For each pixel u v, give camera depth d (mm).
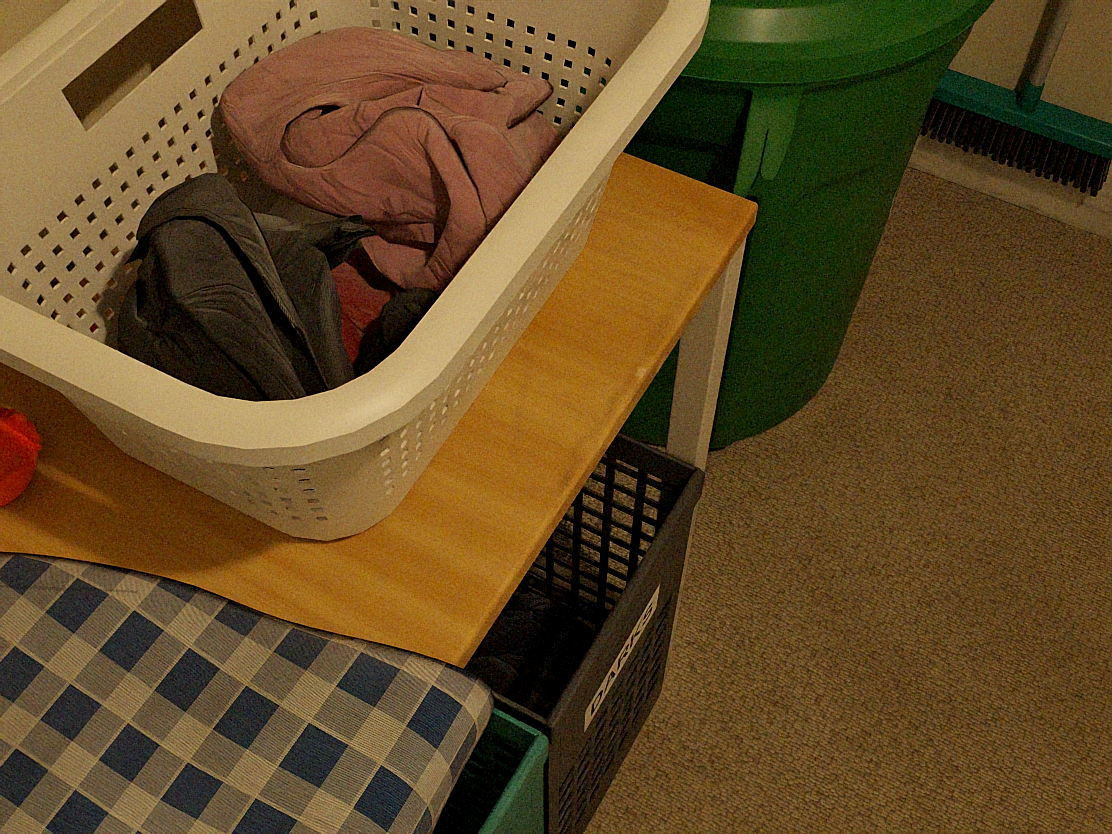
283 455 555
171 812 653
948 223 2033
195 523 763
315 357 672
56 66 712
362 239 802
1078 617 1616
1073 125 1867
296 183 768
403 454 703
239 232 677
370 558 749
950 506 1715
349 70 764
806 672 1571
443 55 785
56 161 730
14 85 693
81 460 790
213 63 818
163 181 808
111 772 666
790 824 1458
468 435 802
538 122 847
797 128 1247
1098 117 1883
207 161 838
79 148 742
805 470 1749
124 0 743
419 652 713
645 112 691
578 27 831
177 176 818
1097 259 1988
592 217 851
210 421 550
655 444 1775
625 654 1194
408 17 891
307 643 712
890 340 1888
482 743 1088
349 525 730
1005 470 1750
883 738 1520
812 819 1462
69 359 570
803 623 1611
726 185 1329
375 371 568
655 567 1112
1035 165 1950
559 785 1170
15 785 662
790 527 1695
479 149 754
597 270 886
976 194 2073
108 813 653
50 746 675
